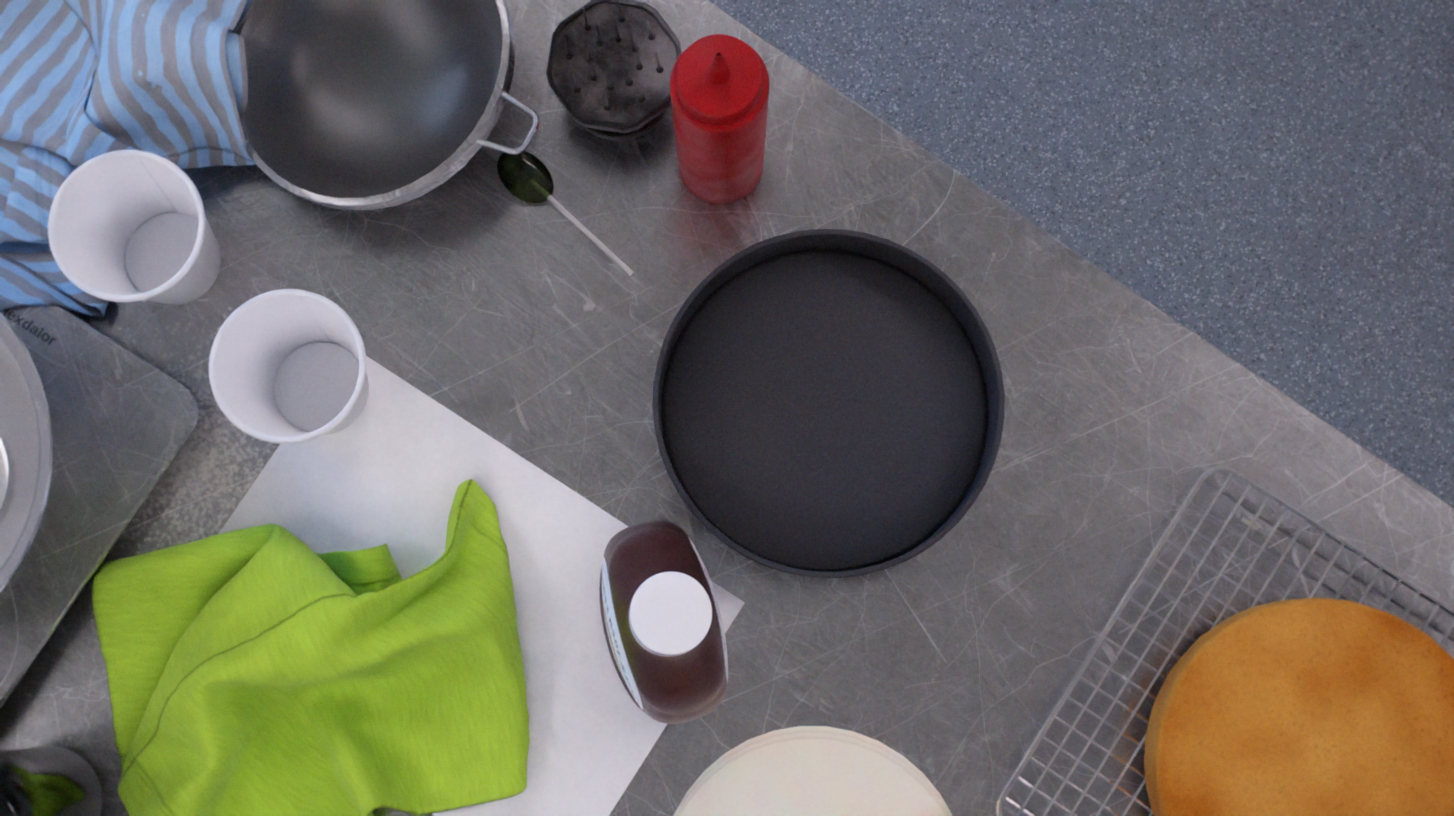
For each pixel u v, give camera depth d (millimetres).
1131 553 1106
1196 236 2053
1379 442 2019
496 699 1071
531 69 1150
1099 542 1107
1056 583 1104
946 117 2073
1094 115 2073
